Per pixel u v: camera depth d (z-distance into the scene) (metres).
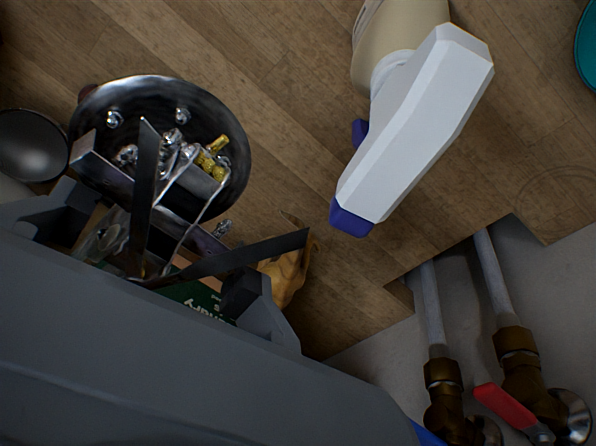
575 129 0.383
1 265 0.112
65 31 0.386
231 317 0.191
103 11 0.371
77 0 0.368
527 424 0.308
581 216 0.434
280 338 0.170
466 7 0.337
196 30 0.371
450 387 0.392
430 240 0.474
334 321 0.572
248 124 0.418
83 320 0.115
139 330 0.124
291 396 0.141
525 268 0.466
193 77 0.397
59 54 0.399
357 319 0.564
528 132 0.389
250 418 0.126
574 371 0.367
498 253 0.507
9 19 0.385
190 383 0.122
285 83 0.390
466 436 0.364
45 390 0.100
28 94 0.427
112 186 0.169
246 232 0.499
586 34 0.326
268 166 0.443
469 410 0.415
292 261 0.412
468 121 0.390
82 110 0.208
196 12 0.363
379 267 0.506
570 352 0.378
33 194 0.497
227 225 0.197
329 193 0.454
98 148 0.218
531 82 0.364
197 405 0.118
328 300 0.550
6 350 0.099
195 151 0.172
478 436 0.374
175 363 0.123
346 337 0.588
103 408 0.105
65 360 0.105
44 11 0.377
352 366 0.576
